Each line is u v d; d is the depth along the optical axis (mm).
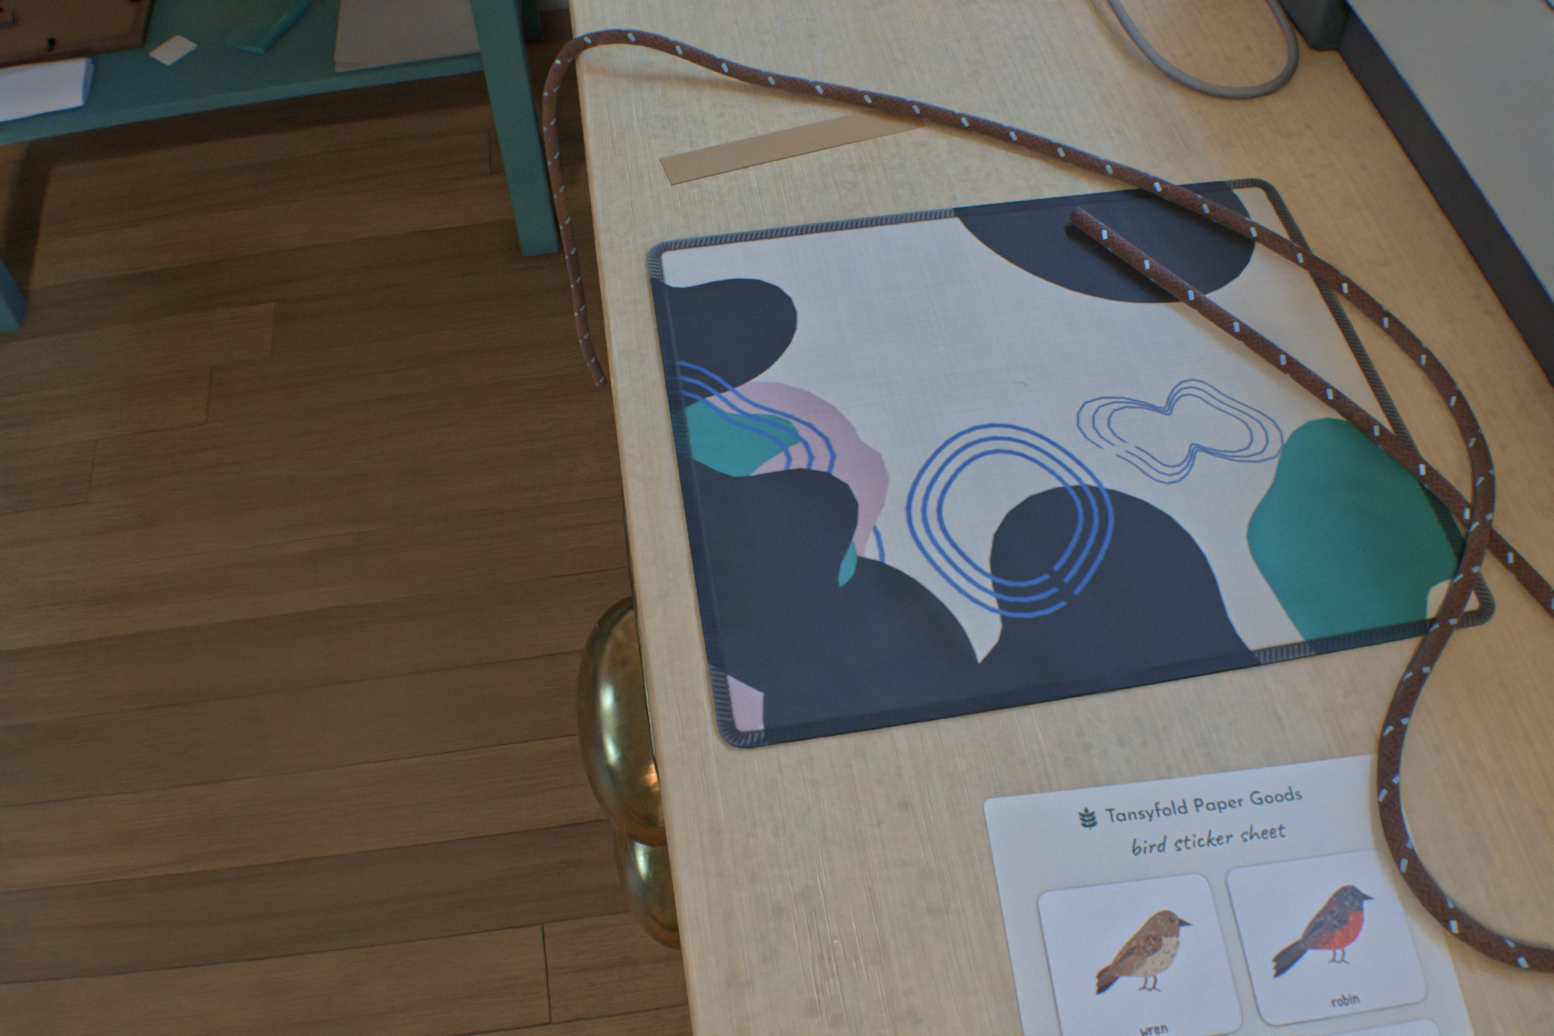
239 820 1145
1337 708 334
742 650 345
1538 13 351
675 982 1066
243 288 1518
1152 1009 291
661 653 346
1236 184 446
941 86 478
